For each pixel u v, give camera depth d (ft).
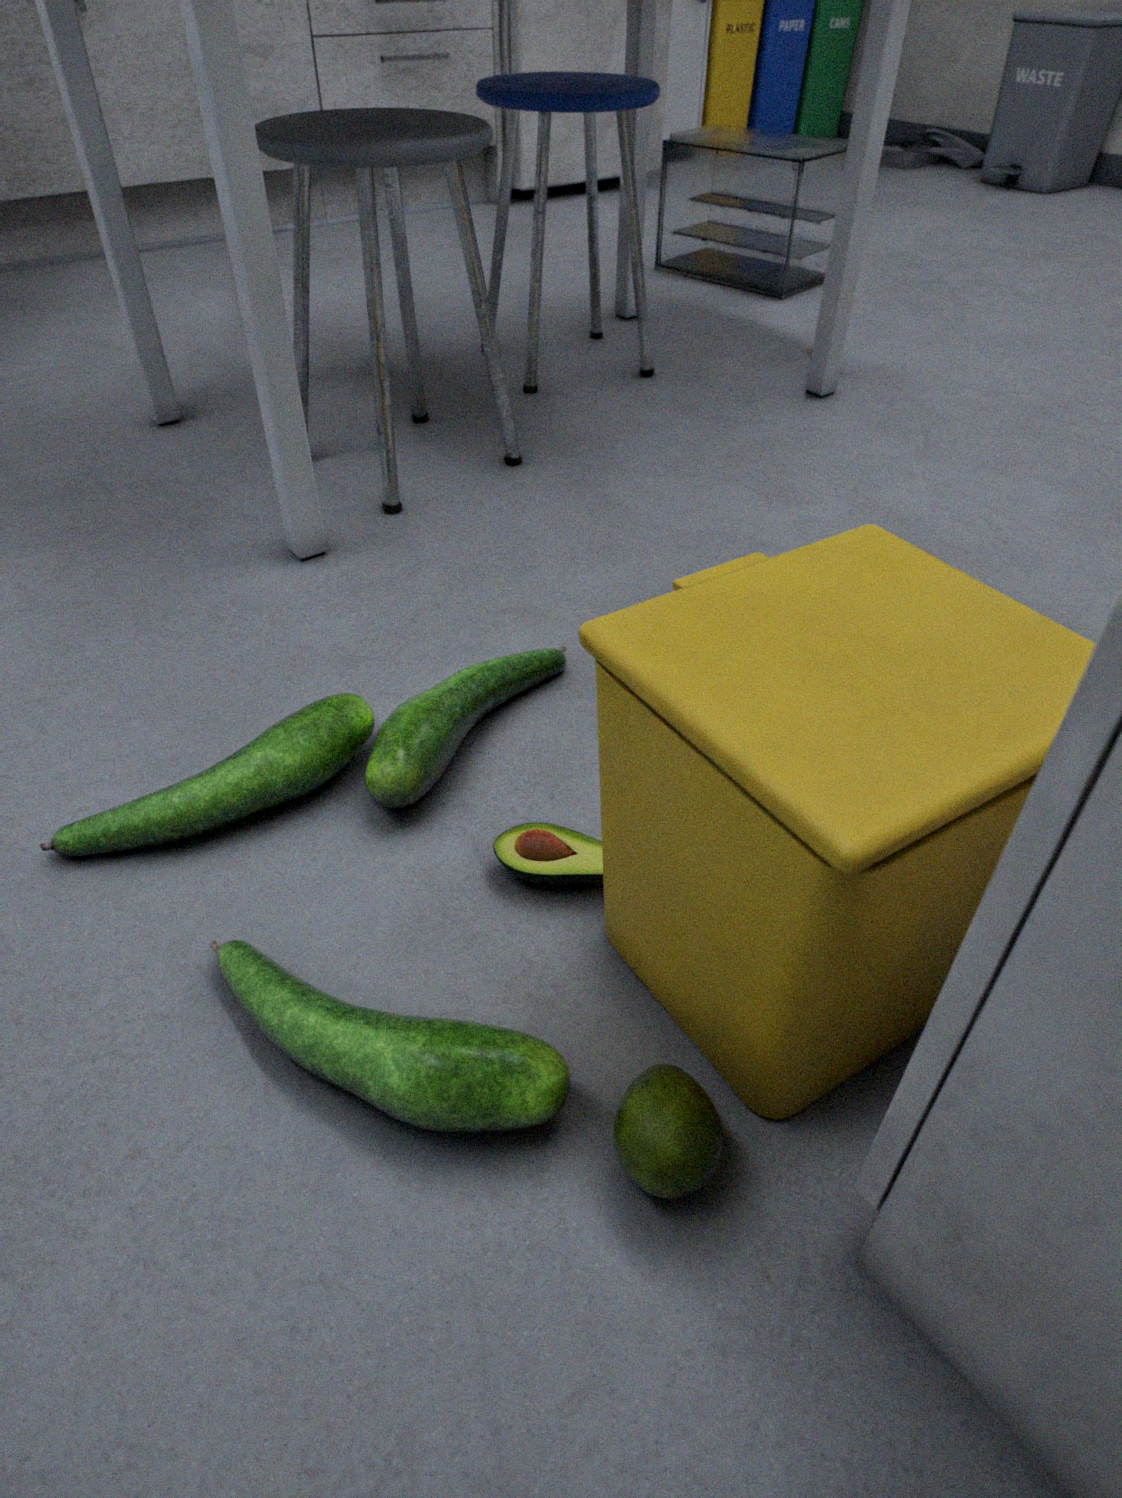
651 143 9.894
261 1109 2.215
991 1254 1.597
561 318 6.724
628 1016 2.413
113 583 3.975
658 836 2.063
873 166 4.879
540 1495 1.674
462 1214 2.038
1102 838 1.122
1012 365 6.069
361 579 4.016
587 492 4.653
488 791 3.037
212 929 2.611
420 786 2.846
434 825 2.920
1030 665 1.886
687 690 1.815
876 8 4.486
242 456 4.935
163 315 6.702
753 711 1.768
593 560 4.153
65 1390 1.788
